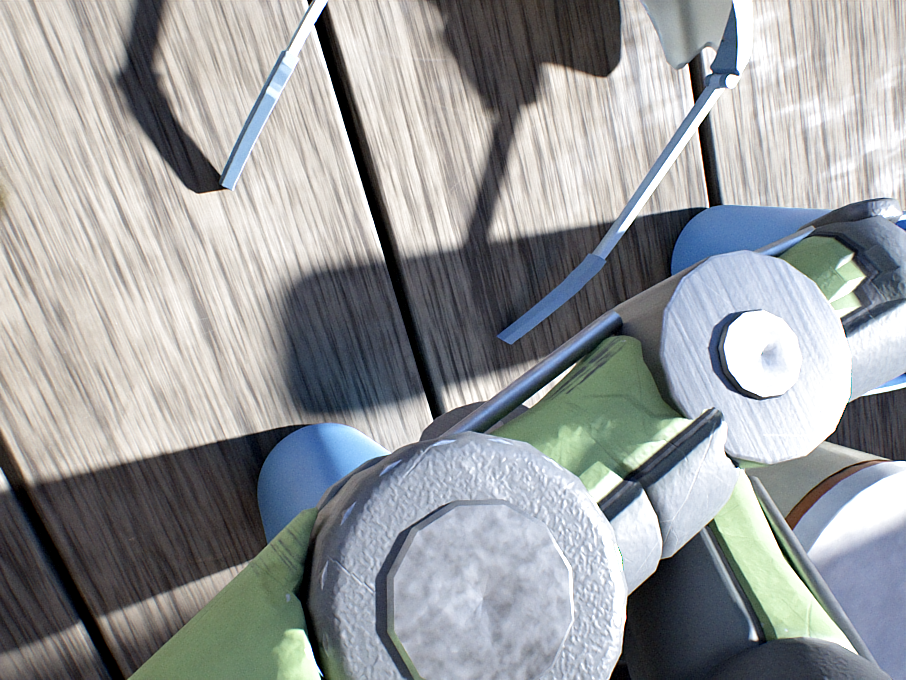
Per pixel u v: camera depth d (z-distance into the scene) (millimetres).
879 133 406
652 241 369
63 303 280
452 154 322
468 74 317
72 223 275
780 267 72
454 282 336
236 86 285
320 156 302
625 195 358
